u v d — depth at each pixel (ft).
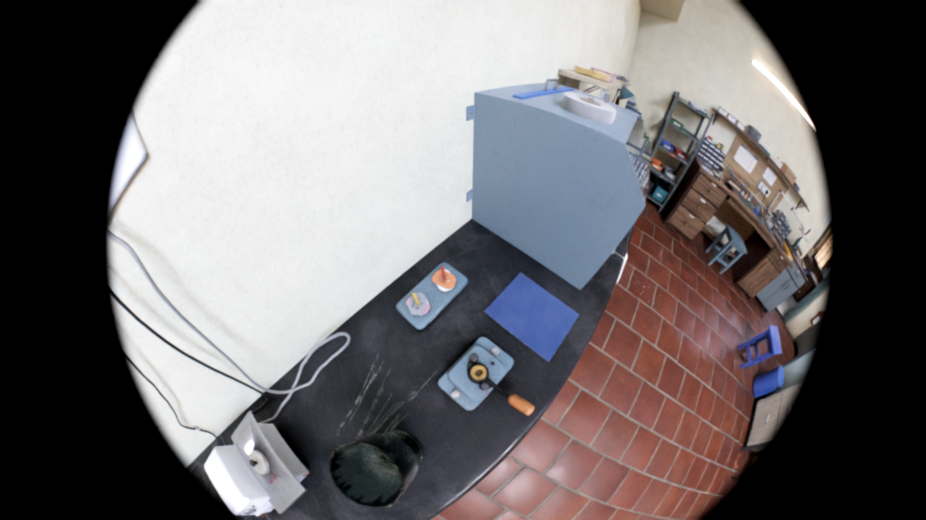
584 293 1.501
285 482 0.350
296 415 0.841
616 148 0.787
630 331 3.645
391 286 1.539
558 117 0.897
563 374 1.136
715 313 3.487
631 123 1.021
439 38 0.727
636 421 2.396
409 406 1.019
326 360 1.142
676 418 2.127
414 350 1.250
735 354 2.472
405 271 1.624
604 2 1.342
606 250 1.154
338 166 0.792
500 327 1.359
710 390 2.196
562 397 2.981
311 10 0.295
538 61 1.341
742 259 3.815
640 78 4.581
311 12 0.302
